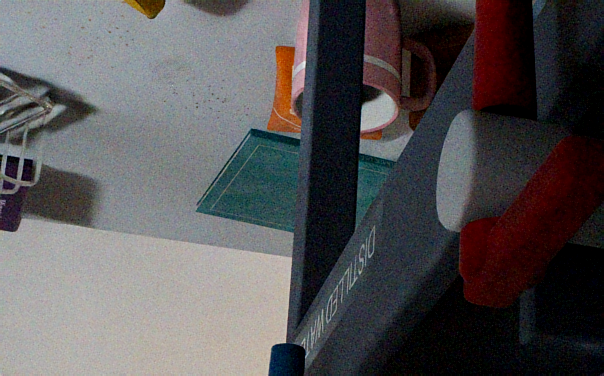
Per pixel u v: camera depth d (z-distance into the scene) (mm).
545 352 553
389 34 1130
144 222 1585
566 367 564
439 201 346
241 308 2684
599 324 464
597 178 284
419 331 548
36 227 2730
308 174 731
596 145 286
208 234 1595
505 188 328
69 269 2704
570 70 354
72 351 2652
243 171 1440
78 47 1283
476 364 571
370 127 1169
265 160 1415
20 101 1379
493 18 349
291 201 1486
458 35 1181
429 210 469
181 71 1301
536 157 328
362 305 546
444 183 342
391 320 506
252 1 1191
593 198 287
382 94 1171
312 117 742
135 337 2662
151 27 1242
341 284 587
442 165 347
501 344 550
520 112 352
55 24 1253
